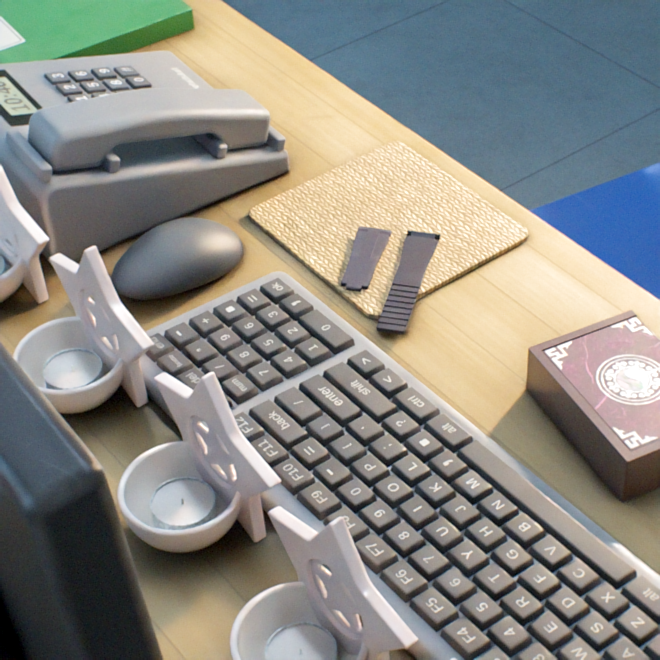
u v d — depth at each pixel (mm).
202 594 856
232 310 1005
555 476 912
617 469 885
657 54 2630
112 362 971
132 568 374
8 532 378
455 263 1060
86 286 946
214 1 1357
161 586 862
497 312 1025
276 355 970
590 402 907
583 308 1025
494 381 975
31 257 1020
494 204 1116
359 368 962
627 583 832
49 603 376
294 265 1073
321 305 1019
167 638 834
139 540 888
